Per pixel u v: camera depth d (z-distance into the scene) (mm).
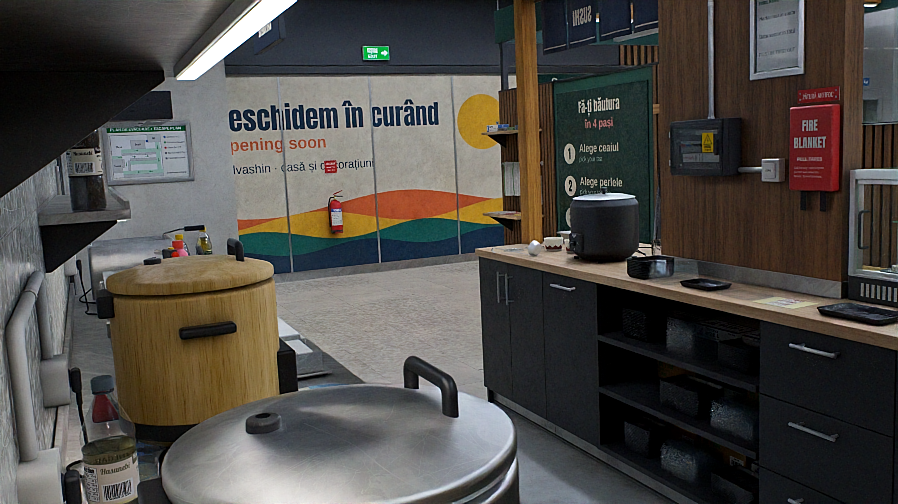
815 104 2731
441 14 10067
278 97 9302
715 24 3116
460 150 10354
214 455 772
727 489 2966
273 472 721
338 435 779
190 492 718
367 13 9662
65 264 3180
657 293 3113
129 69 924
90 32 656
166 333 1581
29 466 943
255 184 9291
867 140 4443
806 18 2730
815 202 2770
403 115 9976
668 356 3137
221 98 4559
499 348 4439
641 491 3404
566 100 7132
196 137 4523
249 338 1656
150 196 4451
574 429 3805
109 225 1967
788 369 2580
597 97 6705
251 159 9244
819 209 2758
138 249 3502
